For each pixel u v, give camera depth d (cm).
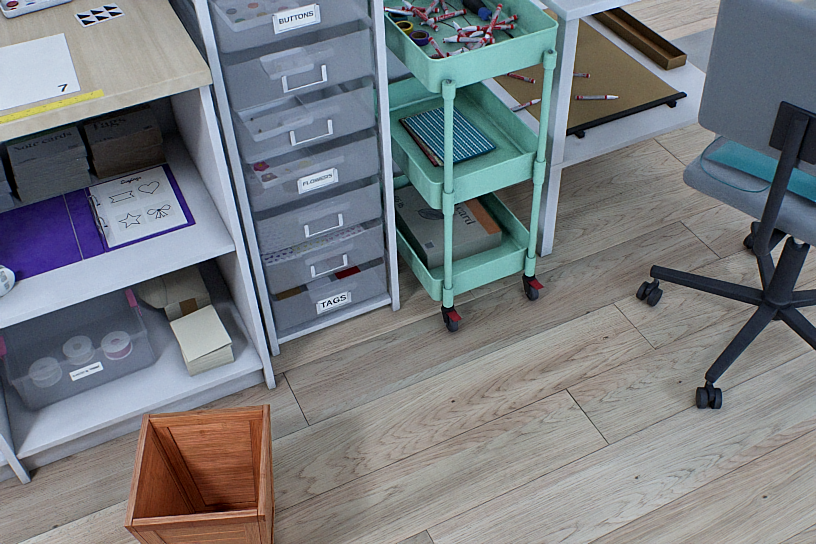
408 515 183.1
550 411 201.3
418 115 218.6
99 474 192.6
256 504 183.6
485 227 227.6
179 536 154.6
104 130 189.0
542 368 210.5
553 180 220.2
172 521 149.1
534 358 212.8
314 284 222.5
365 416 201.8
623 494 184.9
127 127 189.5
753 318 204.9
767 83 148.8
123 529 182.6
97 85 141.3
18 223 181.3
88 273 170.0
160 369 201.2
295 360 214.7
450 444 195.6
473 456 193.1
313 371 212.0
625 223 247.6
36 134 188.1
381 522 182.1
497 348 215.5
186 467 174.5
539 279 232.5
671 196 255.6
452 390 206.5
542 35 175.9
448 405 203.4
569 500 184.3
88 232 178.5
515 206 254.5
